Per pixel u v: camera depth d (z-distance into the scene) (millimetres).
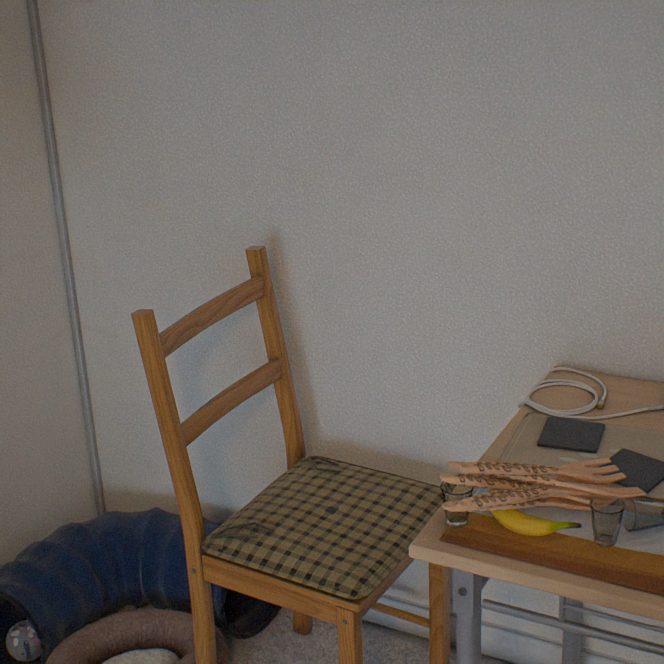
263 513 2454
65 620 2754
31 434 2936
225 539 2391
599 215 2283
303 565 2303
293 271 2654
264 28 2463
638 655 2614
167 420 2314
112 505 3203
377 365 2645
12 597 2668
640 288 2300
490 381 2528
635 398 2274
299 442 2670
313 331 2690
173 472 2358
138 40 2615
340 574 2273
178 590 2838
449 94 2331
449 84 2324
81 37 2682
